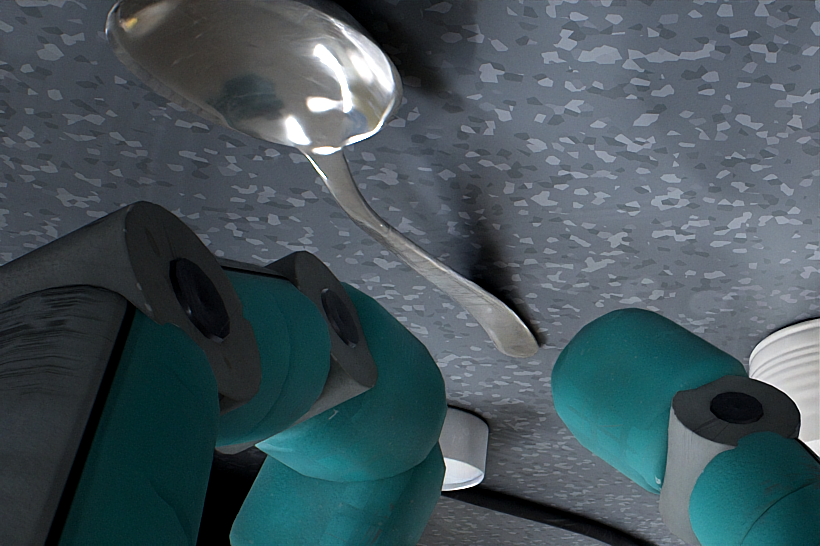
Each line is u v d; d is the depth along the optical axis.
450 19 0.224
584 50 0.233
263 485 0.185
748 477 0.181
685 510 0.194
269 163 0.268
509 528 0.536
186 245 0.127
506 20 0.225
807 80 0.241
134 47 0.213
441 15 0.223
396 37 0.229
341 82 0.231
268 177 0.273
